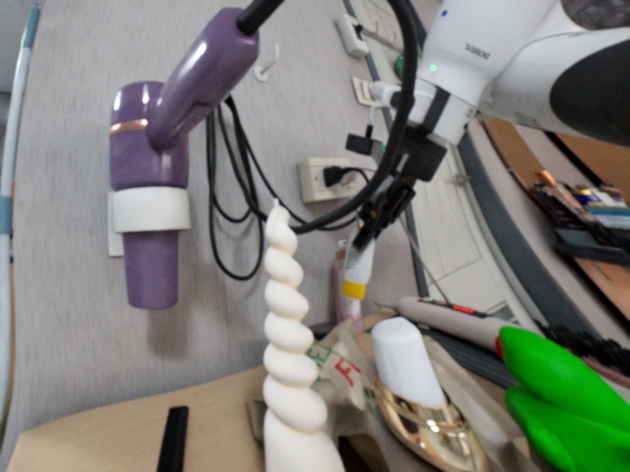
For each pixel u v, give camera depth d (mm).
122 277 354
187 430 222
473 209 1018
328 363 218
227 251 423
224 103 520
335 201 546
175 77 217
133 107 289
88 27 468
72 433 225
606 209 907
